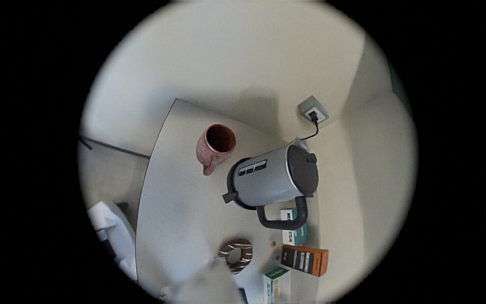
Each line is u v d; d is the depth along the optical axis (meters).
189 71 0.282
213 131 0.303
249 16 0.161
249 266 0.286
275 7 0.138
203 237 0.262
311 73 0.280
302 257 0.288
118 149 0.746
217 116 0.429
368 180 0.298
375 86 0.253
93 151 0.597
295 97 0.369
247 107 0.425
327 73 0.269
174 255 0.205
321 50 0.212
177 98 0.369
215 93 0.364
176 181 0.280
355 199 0.321
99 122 0.405
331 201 0.400
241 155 0.426
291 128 0.532
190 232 0.250
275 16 0.157
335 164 0.426
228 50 0.237
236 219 0.330
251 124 0.516
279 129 0.543
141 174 0.852
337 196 0.385
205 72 0.291
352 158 0.368
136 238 0.172
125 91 0.291
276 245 0.345
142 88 0.302
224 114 0.459
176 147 0.309
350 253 0.260
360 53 0.181
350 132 0.390
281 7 0.136
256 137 0.503
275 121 0.493
